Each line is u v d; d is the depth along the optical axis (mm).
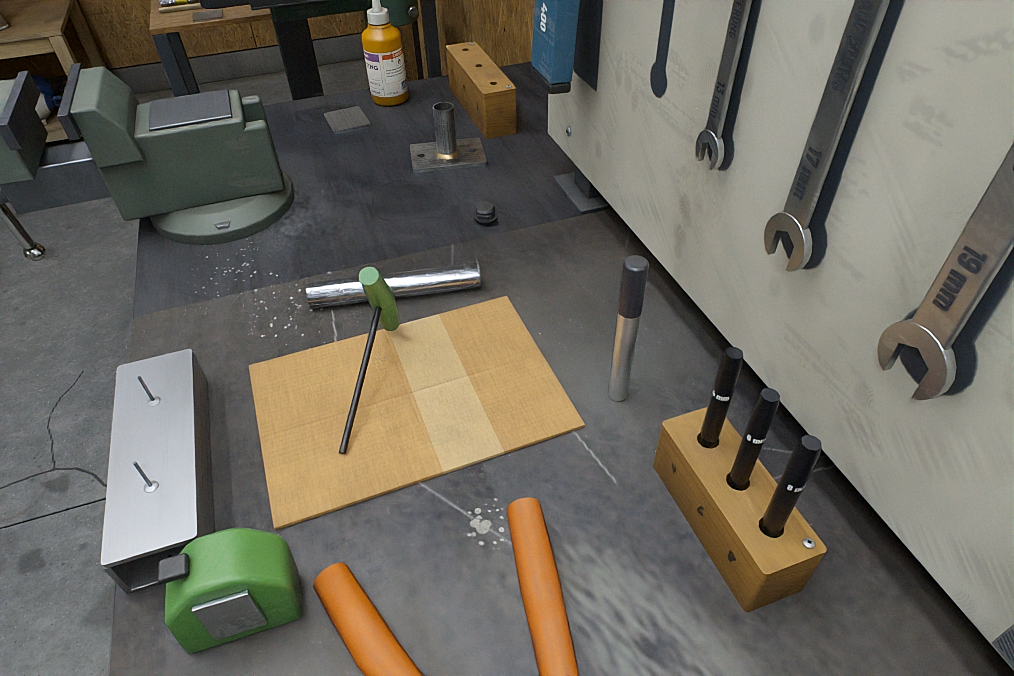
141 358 587
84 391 1752
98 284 2073
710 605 420
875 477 401
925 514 371
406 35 1293
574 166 810
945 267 304
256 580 374
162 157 668
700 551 446
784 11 375
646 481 486
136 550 413
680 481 457
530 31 1269
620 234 707
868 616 413
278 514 468
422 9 1576
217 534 386
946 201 310
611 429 521
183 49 1644
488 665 396
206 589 364
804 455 345
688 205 521
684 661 396
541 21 590
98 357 1842
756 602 408
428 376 560
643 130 558
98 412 1699
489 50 1532
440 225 726
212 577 367
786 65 384
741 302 487
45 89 2686
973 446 330
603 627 411
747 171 442
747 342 492
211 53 3069
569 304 628
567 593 427
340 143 863
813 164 367
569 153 720
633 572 436
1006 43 267
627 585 430
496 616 417
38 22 2473
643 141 562
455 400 540
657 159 548
